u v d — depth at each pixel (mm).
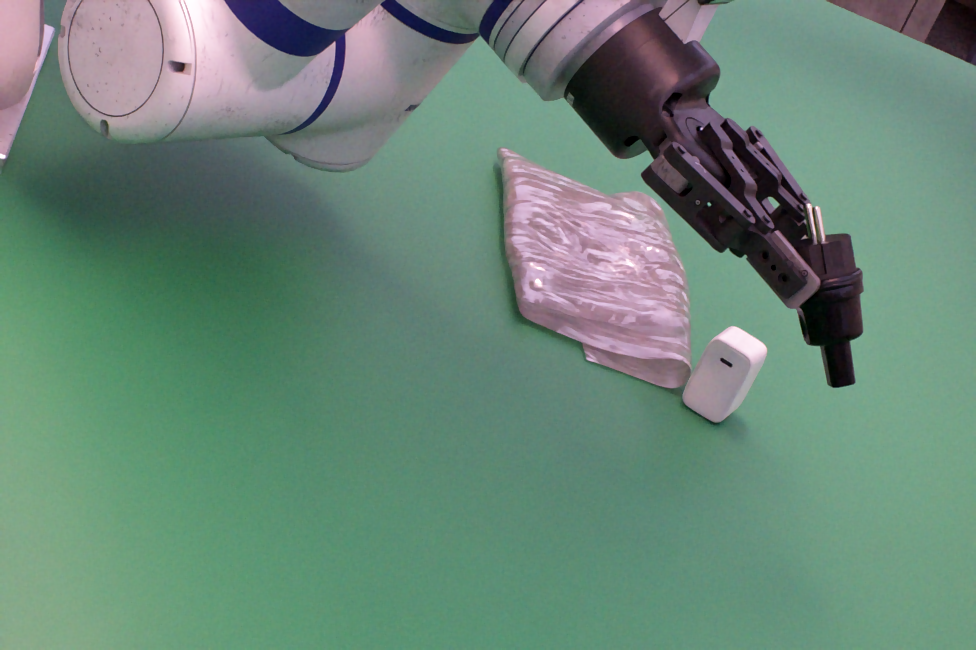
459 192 1682
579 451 1436
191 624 1136
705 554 1393
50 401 1247
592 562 1334
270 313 1424
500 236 1648
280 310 1432
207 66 1338
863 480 1559
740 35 2247
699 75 1388
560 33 1386
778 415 1589
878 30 2455
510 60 1415
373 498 1298
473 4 1413
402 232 1590
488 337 1513
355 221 1575
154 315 1366
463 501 1333
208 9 1339
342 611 1196
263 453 1290
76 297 1347
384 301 1497
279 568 1205
